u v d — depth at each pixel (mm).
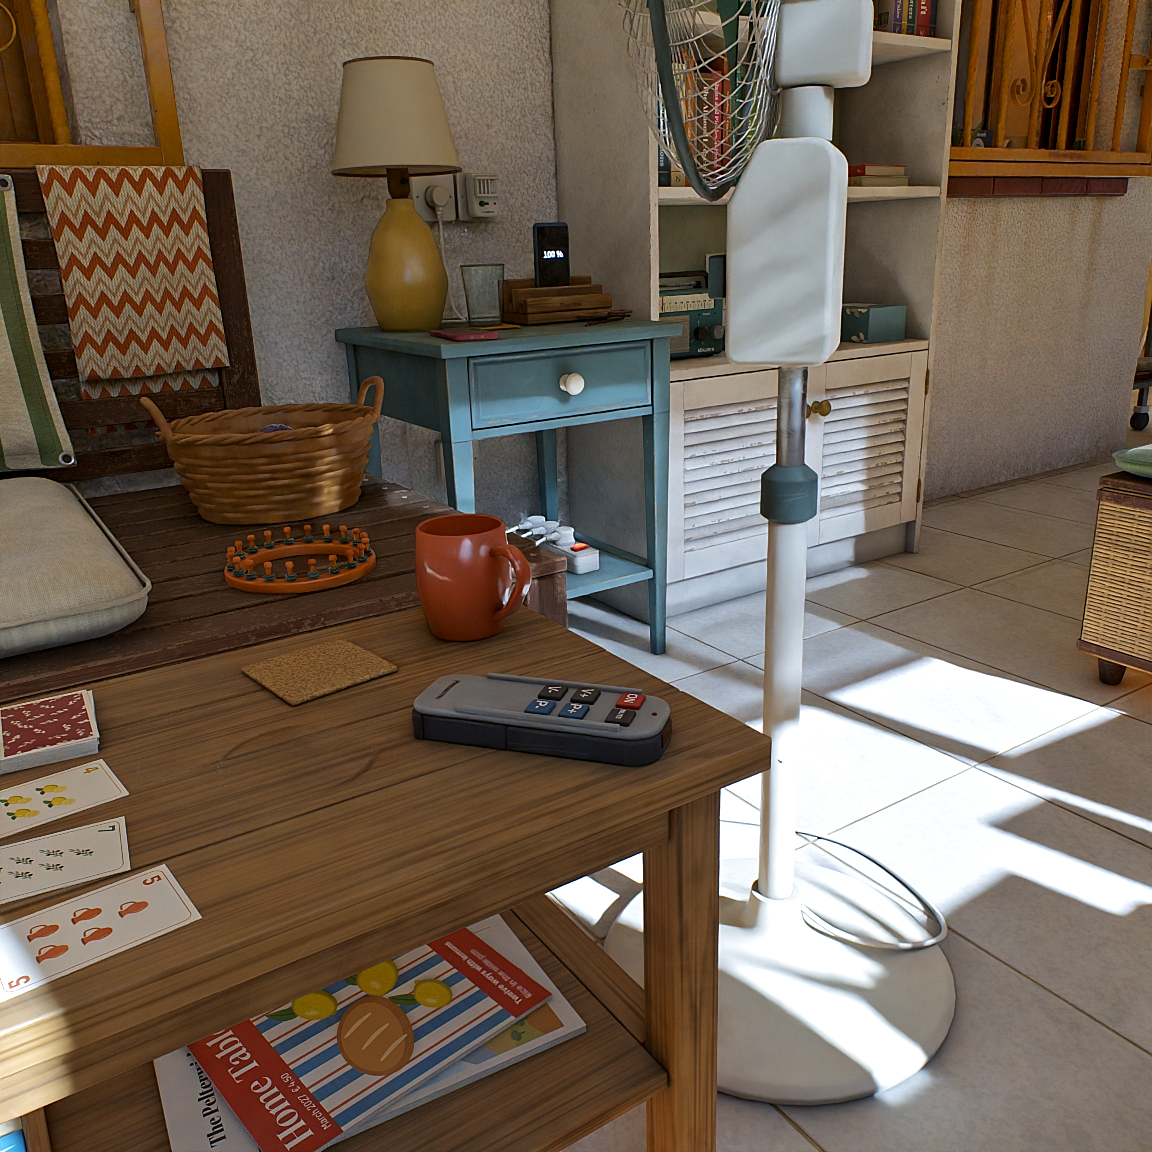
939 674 1776
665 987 714
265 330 1785
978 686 1724
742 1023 960
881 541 2410
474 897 590
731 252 808
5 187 1386
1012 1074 931
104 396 1563
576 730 638
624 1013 790
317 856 554
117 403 1547
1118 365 3309
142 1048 498
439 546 815
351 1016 784
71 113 1582
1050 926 1126
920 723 1602
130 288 1500
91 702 735
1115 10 2936
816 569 2307
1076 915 1143
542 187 2010
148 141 1612
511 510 2161
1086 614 1693
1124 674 1750
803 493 883
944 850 1271
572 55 1885
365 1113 694
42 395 1424
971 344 2867
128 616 964
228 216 1561
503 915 911
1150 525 1572
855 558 2373
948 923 1137
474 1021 774
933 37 2115
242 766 655
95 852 564
